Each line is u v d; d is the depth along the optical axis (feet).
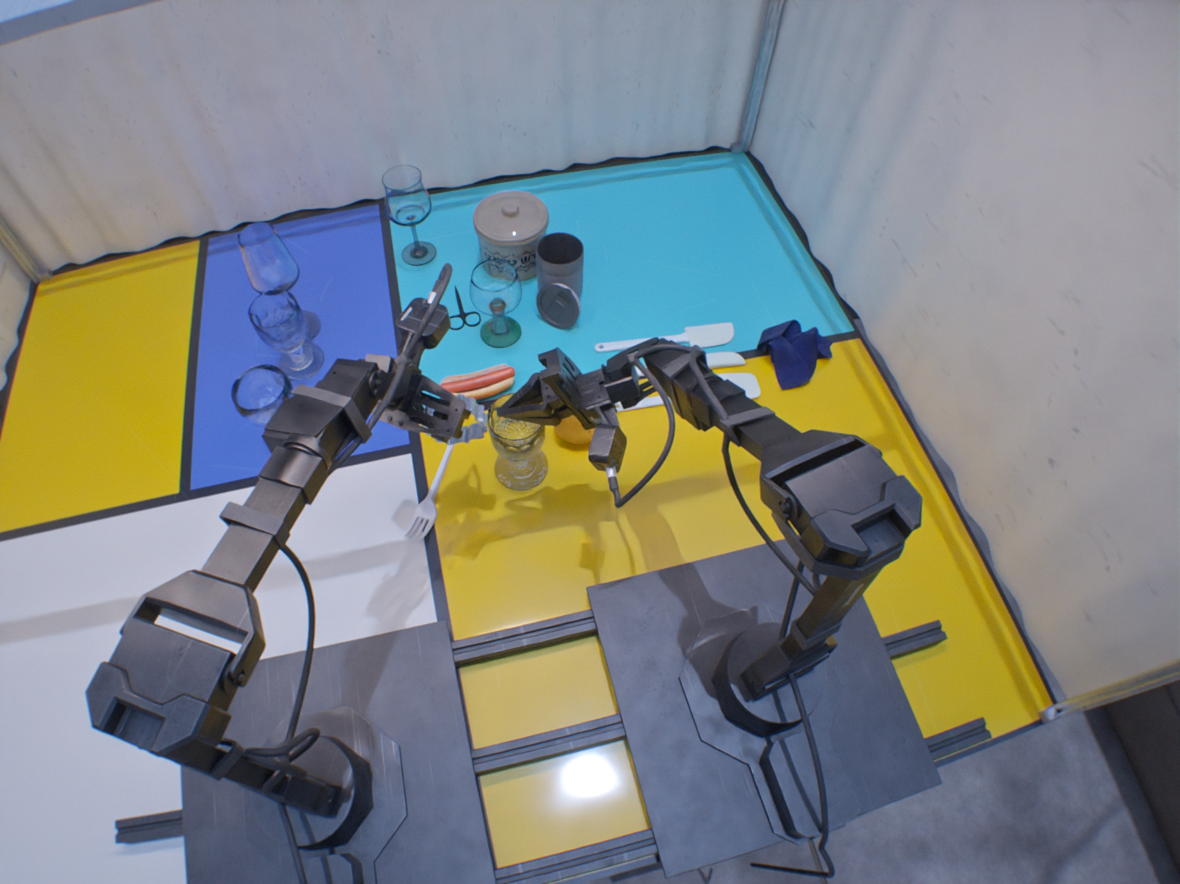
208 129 3.820
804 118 4.129
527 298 4.134
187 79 3.514
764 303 4.150
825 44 3.696
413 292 4.151
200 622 1.571
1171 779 4.417
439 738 2.746
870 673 2.901
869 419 3.727
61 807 2.619
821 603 1.973
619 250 4.359
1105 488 2.515
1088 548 2.675
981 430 3.264
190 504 3.394
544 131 4.504
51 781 2.671
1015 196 2.677
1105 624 2.629
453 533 3.345
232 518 1.735
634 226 4.479
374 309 4.078
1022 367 2.888
